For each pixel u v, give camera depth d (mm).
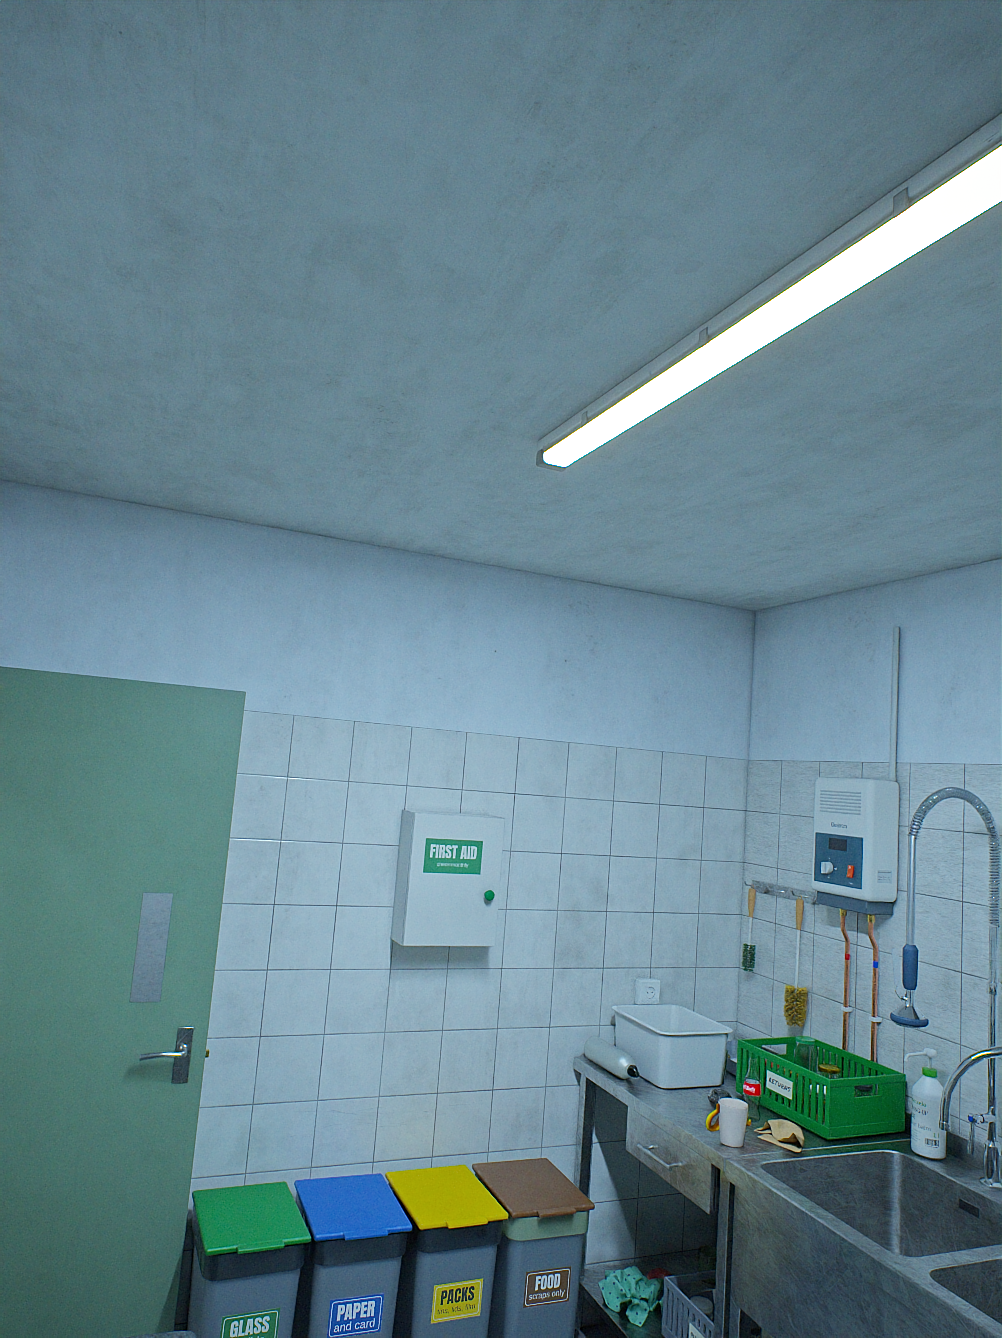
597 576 3319
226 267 1432
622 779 3415
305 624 3005
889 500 2263
